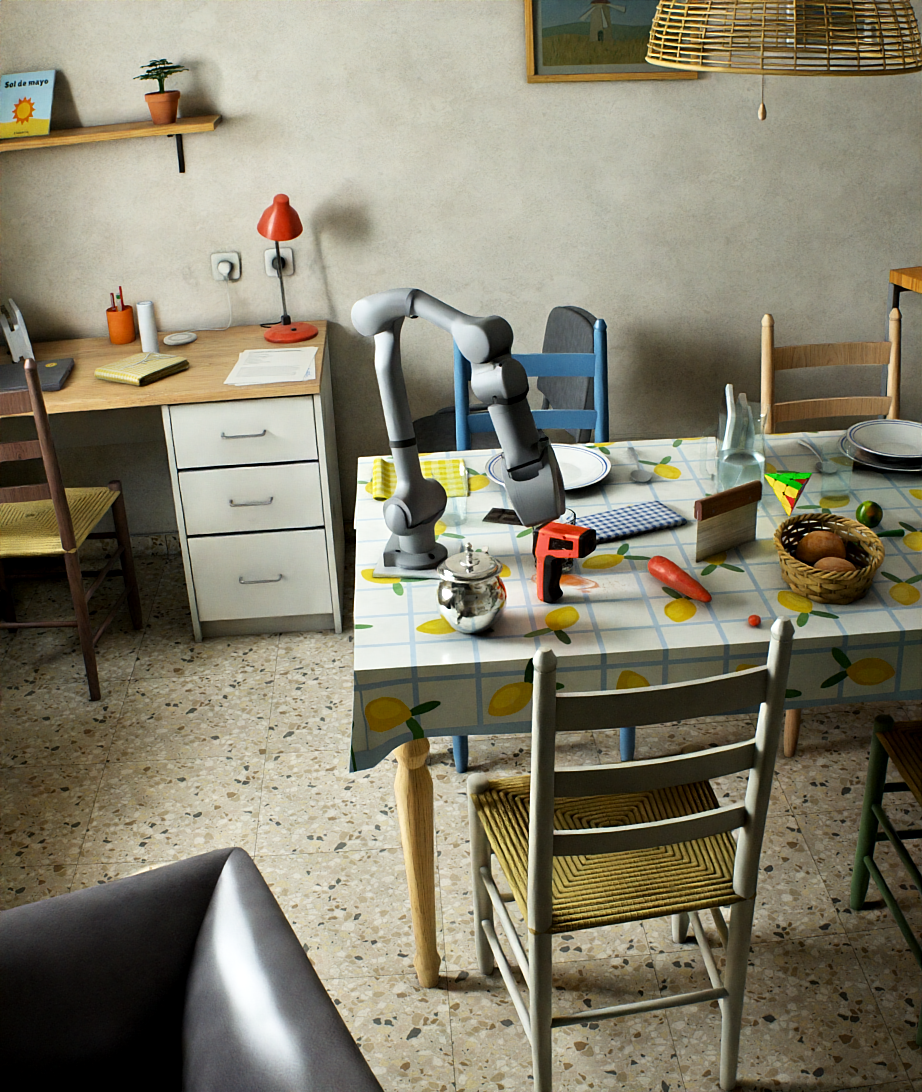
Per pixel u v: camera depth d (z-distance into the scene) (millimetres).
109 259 3840
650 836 1921
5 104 3556
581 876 2079
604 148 3791
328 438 3697
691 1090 2214
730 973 2105
